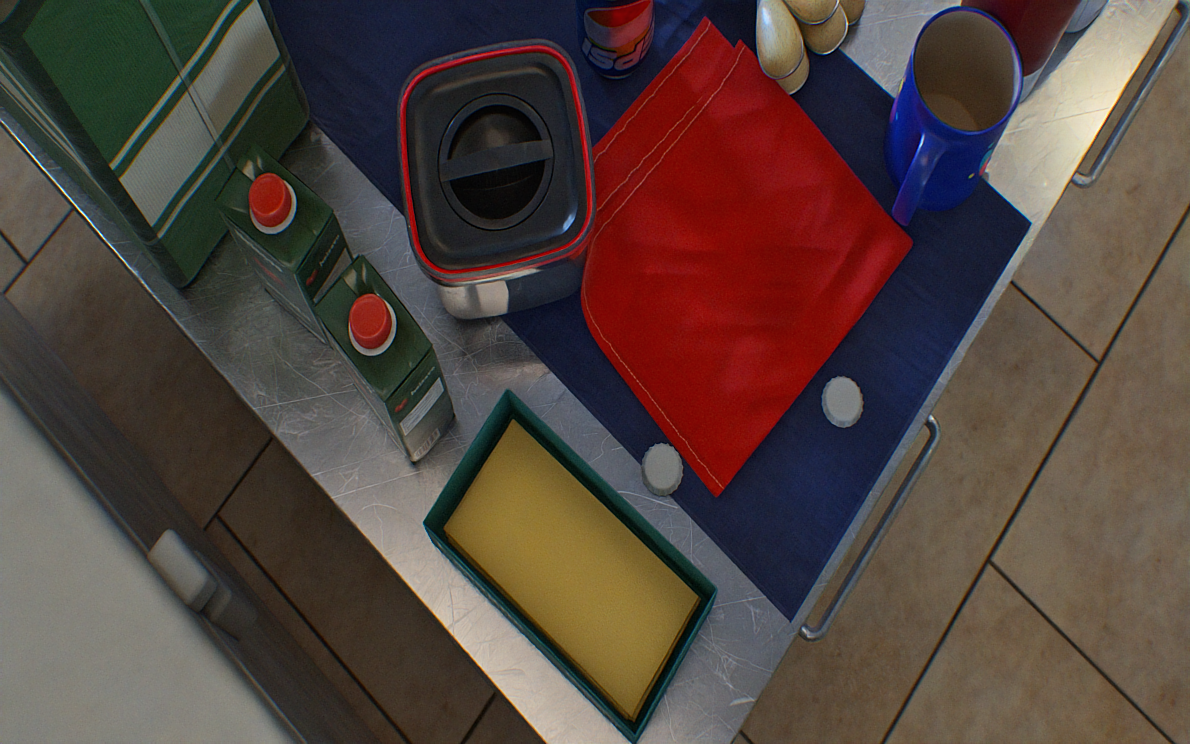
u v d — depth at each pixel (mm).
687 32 981
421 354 785
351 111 968
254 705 904
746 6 986
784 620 860
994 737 1714
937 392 901
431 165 859
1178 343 1858
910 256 928
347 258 862
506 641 859
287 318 925
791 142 947
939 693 1730
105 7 717
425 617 1770
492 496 867
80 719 900
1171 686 1727
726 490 884
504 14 988
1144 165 1935
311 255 808
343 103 970
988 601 1763
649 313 915
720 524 877
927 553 1782
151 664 909
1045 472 1810
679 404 898
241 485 1826
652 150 951
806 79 949
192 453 1840
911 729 1718
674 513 881
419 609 1773
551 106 870
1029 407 1836
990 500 1801
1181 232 1905
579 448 895
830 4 921
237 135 887
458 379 910
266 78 886
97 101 743
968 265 925
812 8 921
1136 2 982
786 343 907
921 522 1794
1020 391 1843
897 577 1774
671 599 846
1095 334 1864
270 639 1368
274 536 1805
